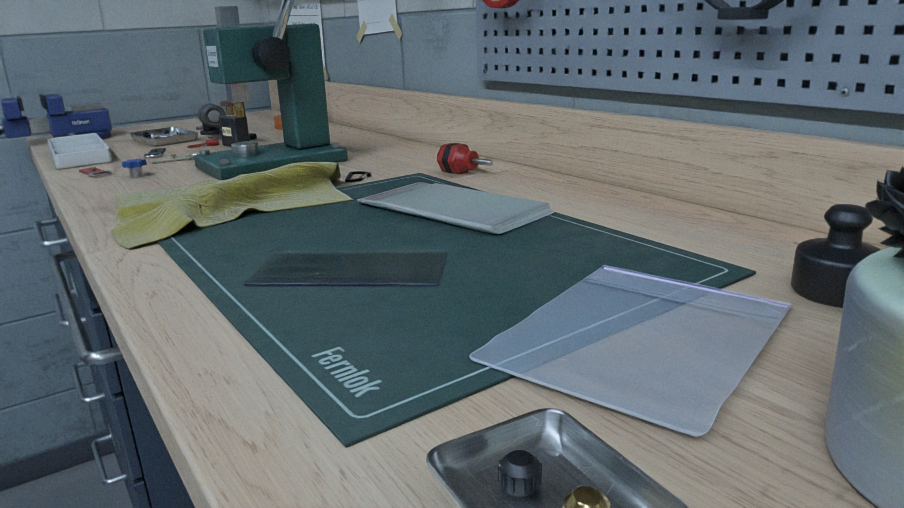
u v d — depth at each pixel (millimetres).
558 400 372
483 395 380
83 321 1243
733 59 674
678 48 724
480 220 661
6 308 1581
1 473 1659
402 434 346
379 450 334
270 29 967
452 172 937
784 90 637
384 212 748
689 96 745
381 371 405
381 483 310
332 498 301
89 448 1775
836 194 612
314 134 1054
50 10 1481
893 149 563
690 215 702
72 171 1075
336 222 718
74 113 1377
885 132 585
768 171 664
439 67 1138
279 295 527
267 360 424
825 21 591
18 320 1603
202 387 400
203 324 486
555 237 639
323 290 533
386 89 1262
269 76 985
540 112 922
